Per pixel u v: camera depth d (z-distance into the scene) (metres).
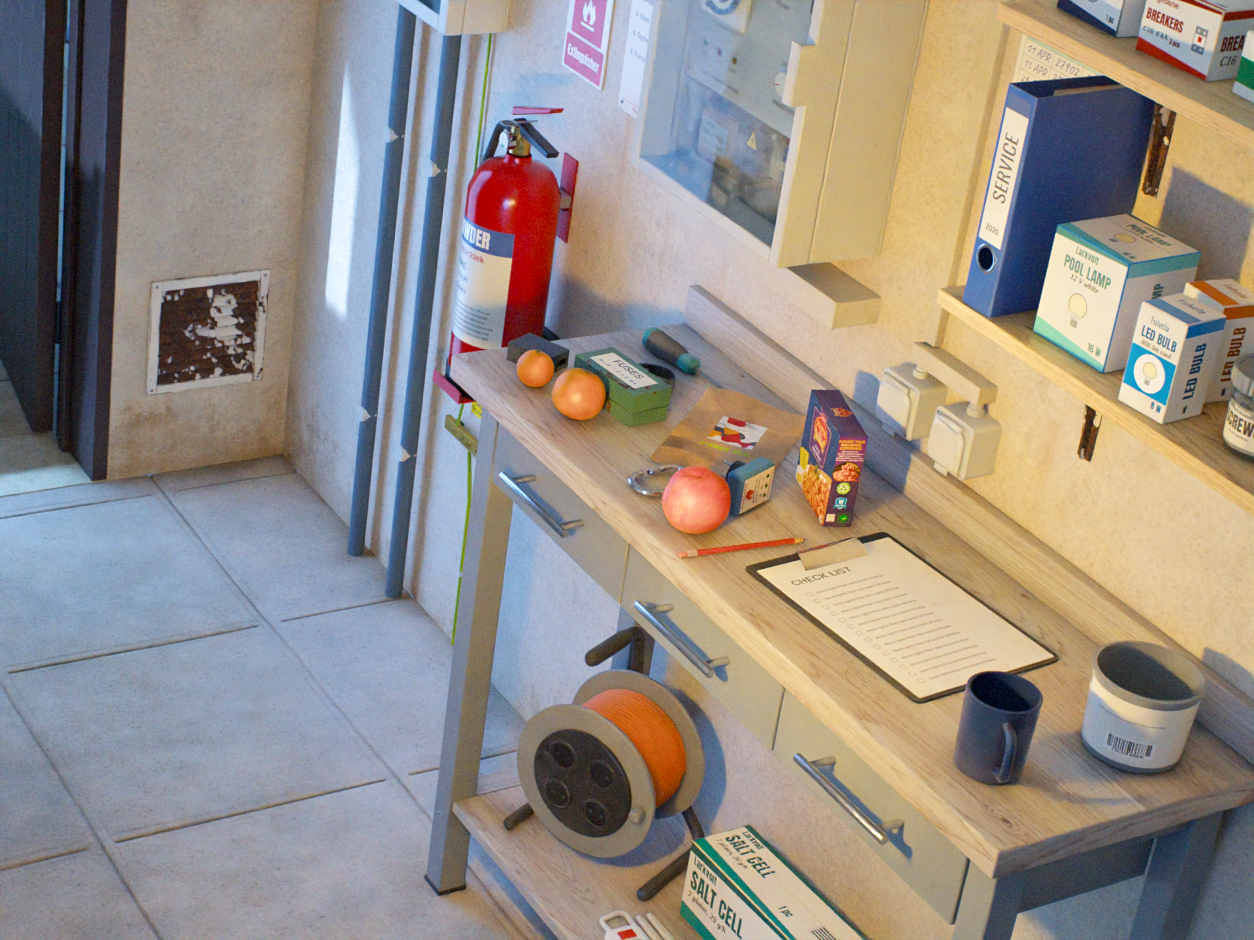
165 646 4.267
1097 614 2.897
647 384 3.263
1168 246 2.628
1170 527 2.801
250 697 4.161
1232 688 2.738
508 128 3.767
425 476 4.408
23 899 3.618
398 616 4.452
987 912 2.598
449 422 4.250
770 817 3.594
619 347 3.474
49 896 3.631
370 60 4.370
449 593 4.389
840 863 3.456
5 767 3.898
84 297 4.631
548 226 3.771
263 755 4.017
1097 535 2.908
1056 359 2.644
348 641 4.356
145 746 3.997
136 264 4.572
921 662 2.808
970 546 3.082
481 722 3.631
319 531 4.688
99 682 4.142
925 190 3.094
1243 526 2.703
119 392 4.679
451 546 4.357
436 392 4.326
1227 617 2.743
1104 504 2.890
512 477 3.367
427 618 4.459
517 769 3.768
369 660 4.310
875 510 3.135
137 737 4.016
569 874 3.551
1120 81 2.488
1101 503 2.894
